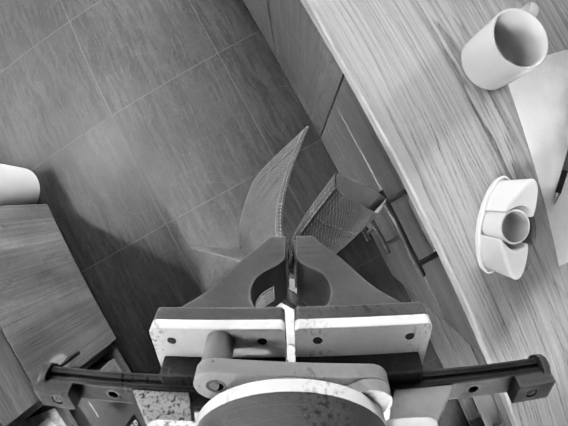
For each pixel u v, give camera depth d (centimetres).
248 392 9.4
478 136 50.7
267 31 114.0
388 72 50.9
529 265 51.0
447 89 50.6
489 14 49.8
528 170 50.5
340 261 16.7
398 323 11.7
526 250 43.9
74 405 11.9
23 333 94.4
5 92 140.6
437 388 11.5
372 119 52.1
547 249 50.8
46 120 140.2
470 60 47.4
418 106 50.9
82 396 12.4
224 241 138.8
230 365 10.4
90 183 140.3
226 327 11.9
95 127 139.3
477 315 51.6
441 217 51.4
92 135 139.5
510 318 51.4
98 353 124.3
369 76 51.0
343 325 11.7
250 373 10.2
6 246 104.1
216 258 139.2
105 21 137.6
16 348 89.2
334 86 70.3
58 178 140.8
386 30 50.6
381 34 50.7
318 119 111.5
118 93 138.4
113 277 141.3
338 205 20.1
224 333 11.8
